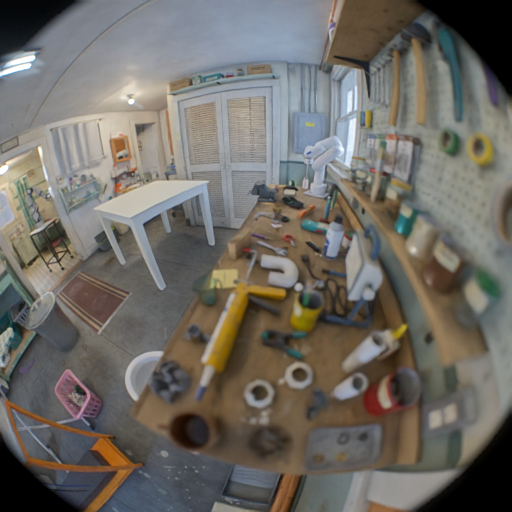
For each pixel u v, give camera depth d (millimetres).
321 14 325
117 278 1924
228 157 2135
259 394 319
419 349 260
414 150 299
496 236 72
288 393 316
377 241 341
